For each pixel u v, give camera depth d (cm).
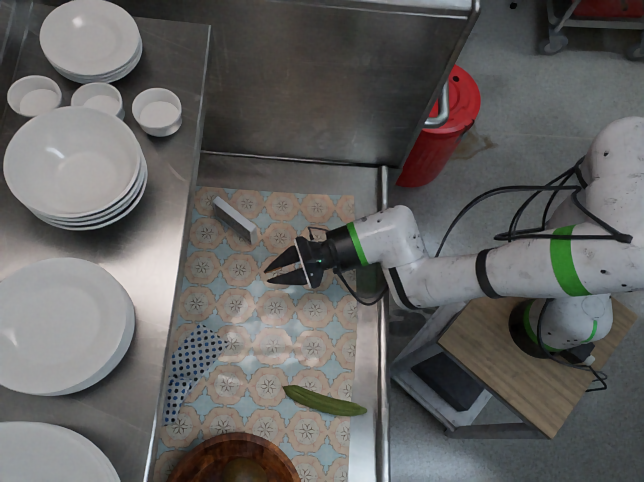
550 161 254.6
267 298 133.0
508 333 142.5
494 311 144.3
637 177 87.1
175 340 127.9
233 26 101.3
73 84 86.4
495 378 138.3
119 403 70.8
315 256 111.7
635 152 89.7
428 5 95.0
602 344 143.5
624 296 234.4
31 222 78.2
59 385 65.6
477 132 257.2
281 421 123.6
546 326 127.1
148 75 88.0
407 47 104.4
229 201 141.1
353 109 124.0
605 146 92.8
